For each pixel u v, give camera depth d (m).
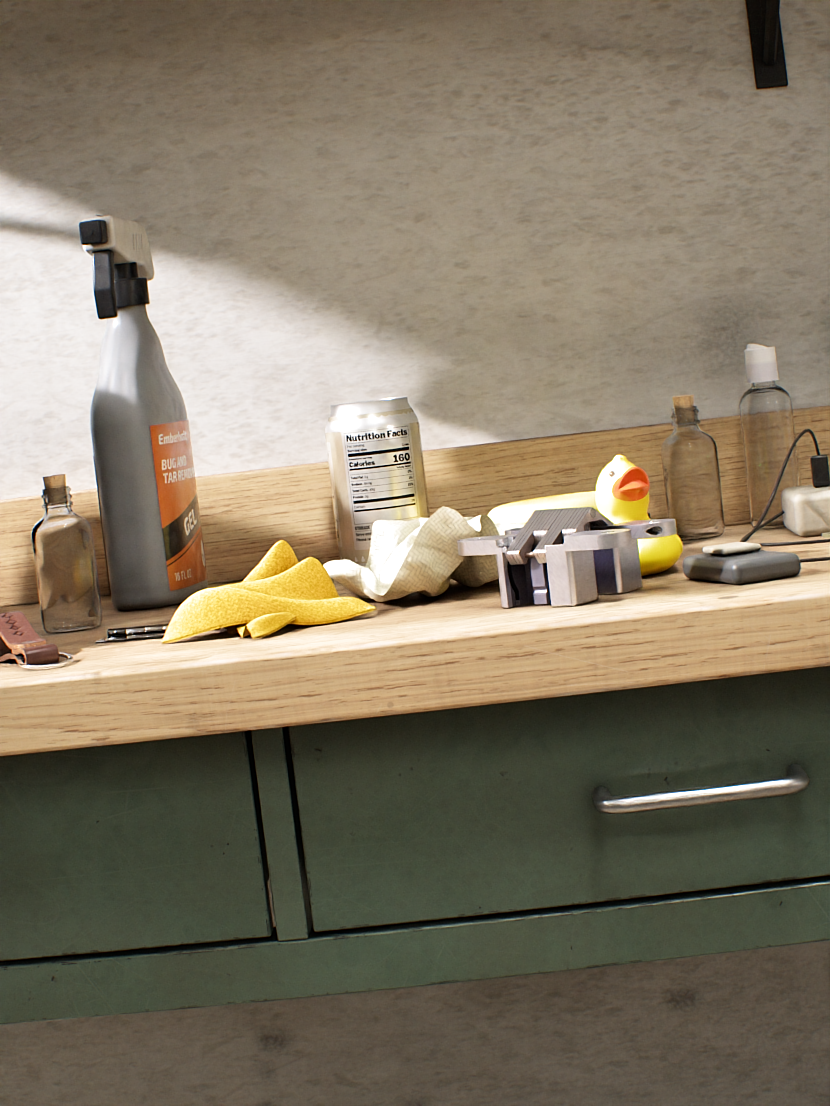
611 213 1.734
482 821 1.323
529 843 1.323
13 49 1.739
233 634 1.389
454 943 1.330
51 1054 1.808
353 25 1.729
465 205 1.738
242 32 1.732
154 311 1.753
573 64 1.725
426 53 1.729
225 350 1.754
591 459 1.733
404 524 1.526
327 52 1.731
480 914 1.328
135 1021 1.803
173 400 1.633
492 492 1.738
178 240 1.748
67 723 1.275
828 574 1.339
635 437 1.731
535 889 1.325
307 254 1.745
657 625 1.259
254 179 1.742
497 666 1.264
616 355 1.744
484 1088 1.798
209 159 1.741
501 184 1.735
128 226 1.616
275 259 1.746
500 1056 1.795
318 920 1.331
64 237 1.750
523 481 1.737
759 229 1.731
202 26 1.733
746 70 1.721
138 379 1.602
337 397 1.754
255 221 1.744
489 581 1.464
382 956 1.332
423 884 1.327
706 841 1.319
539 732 1.317
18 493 1.769
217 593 1.374
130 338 1.614
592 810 1.320
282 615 1.368
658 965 1.784
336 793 1.324
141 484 1.594
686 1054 1.790
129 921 1.335
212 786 1.326
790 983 1.782
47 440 1.765
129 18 1.734
